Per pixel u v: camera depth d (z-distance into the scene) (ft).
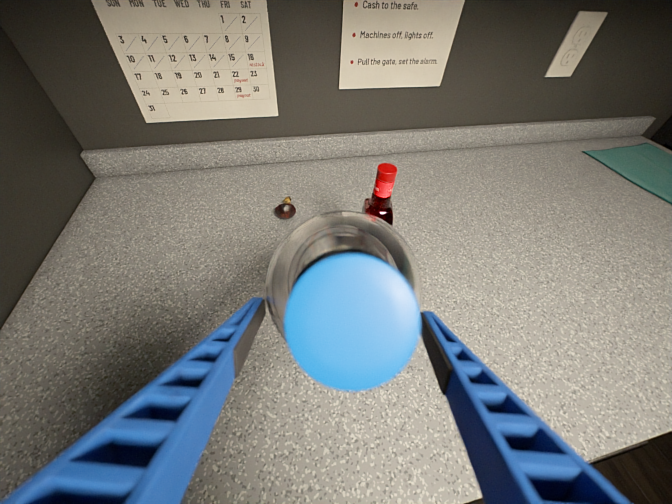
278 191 1.741
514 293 1.283
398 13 1.519
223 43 1.449
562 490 0.174
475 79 1.907
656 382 1.030
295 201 1.680
